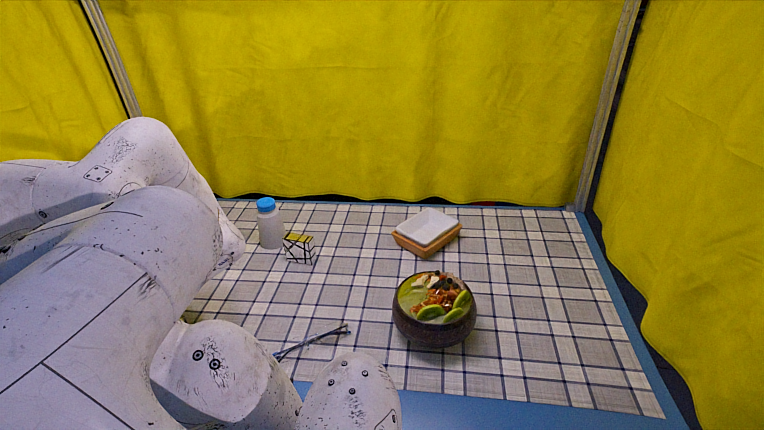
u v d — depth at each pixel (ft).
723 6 2.040
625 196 2.763
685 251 2.085
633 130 2.766
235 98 3.445
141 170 1.740
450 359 2.359
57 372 0.667
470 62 3.045
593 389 2.185
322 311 2.691
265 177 3.805
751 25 1.910
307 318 2.651
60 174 1.626
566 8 2.809
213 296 2.856
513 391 2.191
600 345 2.396
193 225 0.965
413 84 3.153
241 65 3.302
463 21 2.939
